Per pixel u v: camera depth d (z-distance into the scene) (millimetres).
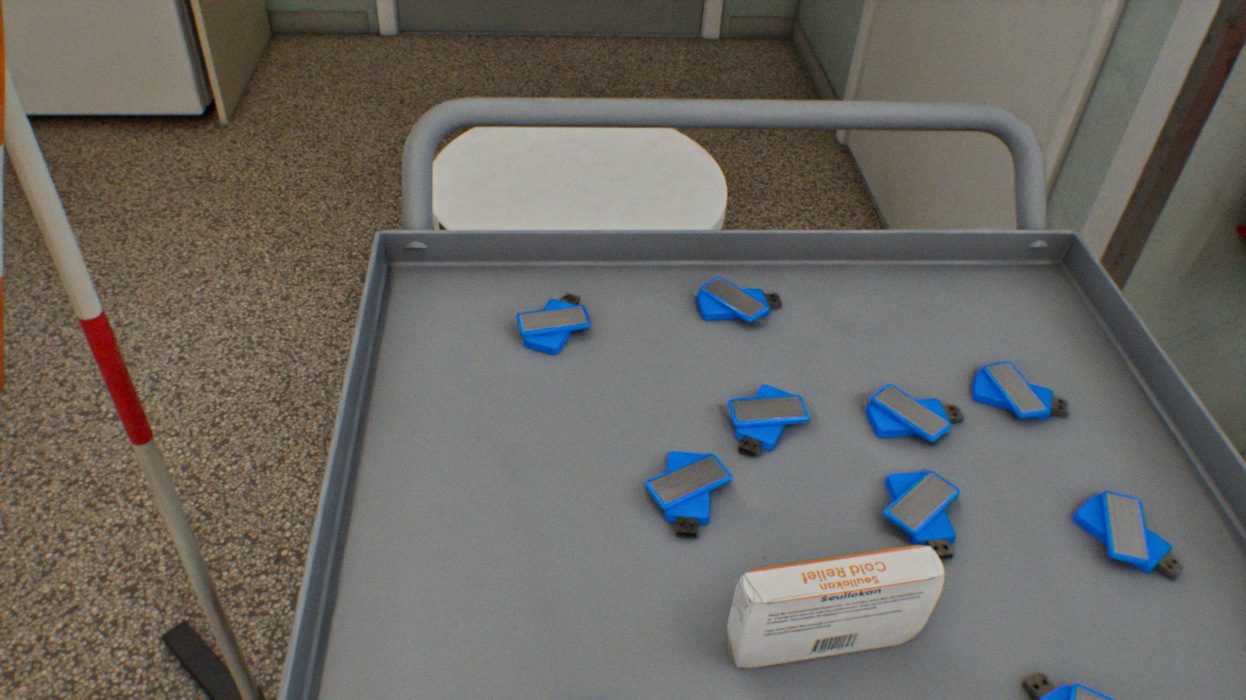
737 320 708
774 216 2278
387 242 730
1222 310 1422
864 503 581
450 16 2949
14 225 2141
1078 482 600
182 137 2456
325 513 531
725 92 2753
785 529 564
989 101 1729
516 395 640
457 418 622
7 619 1397
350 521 557
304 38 2926
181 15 2308
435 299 713
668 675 491
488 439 609
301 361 1840
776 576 466
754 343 689
